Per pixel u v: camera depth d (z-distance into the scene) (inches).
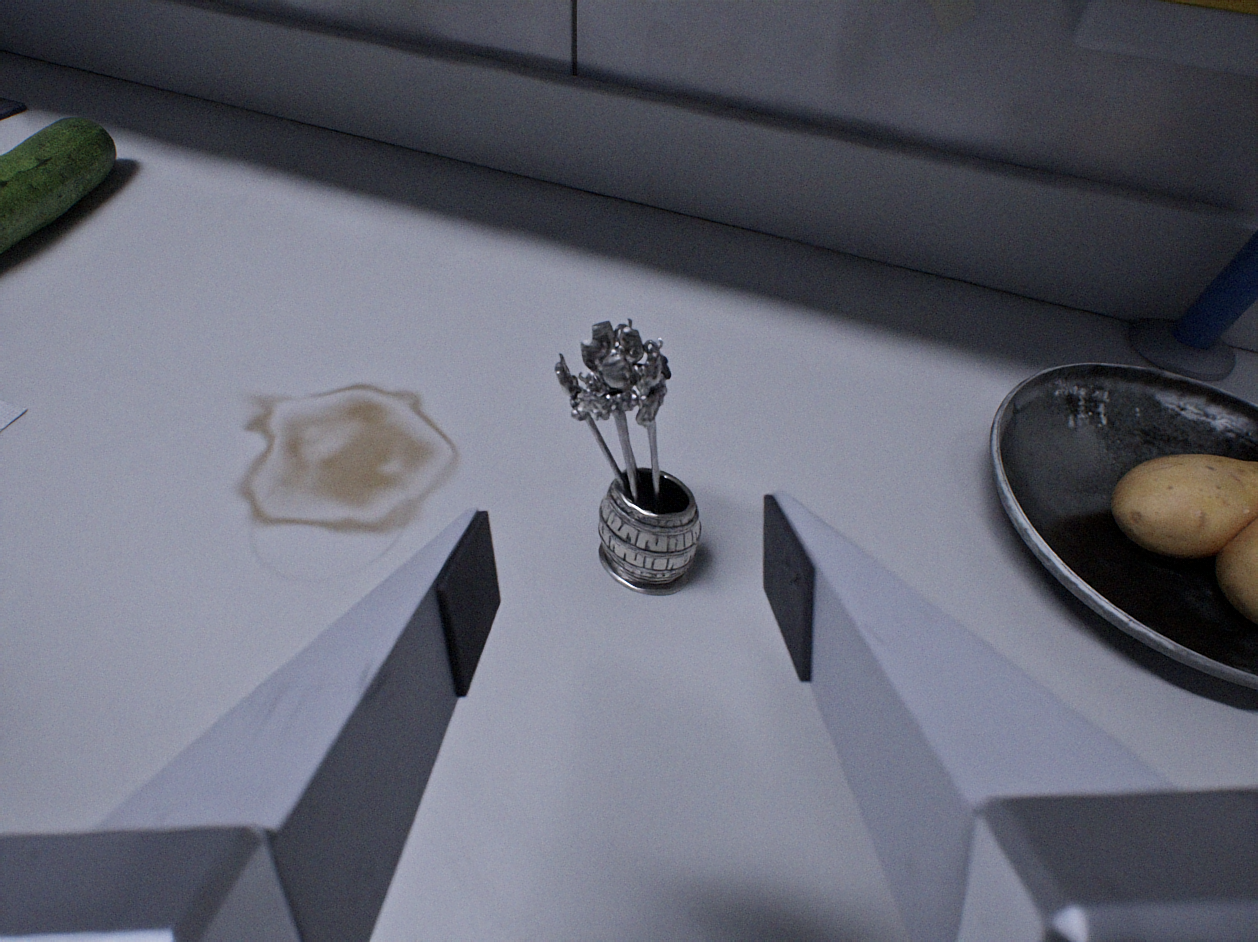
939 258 16.22
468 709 9.08
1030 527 10.00
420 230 16.87
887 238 16.34
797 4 14.20
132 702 8.93
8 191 14.72
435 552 4.44
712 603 10.32
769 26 14.68
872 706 3.07
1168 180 14.03
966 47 13.66
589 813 8.32
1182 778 8.94
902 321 15.32
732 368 13.97
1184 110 13.12
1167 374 12.61
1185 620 10.25
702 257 16.67
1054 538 10.99
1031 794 2.19
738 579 10.63
